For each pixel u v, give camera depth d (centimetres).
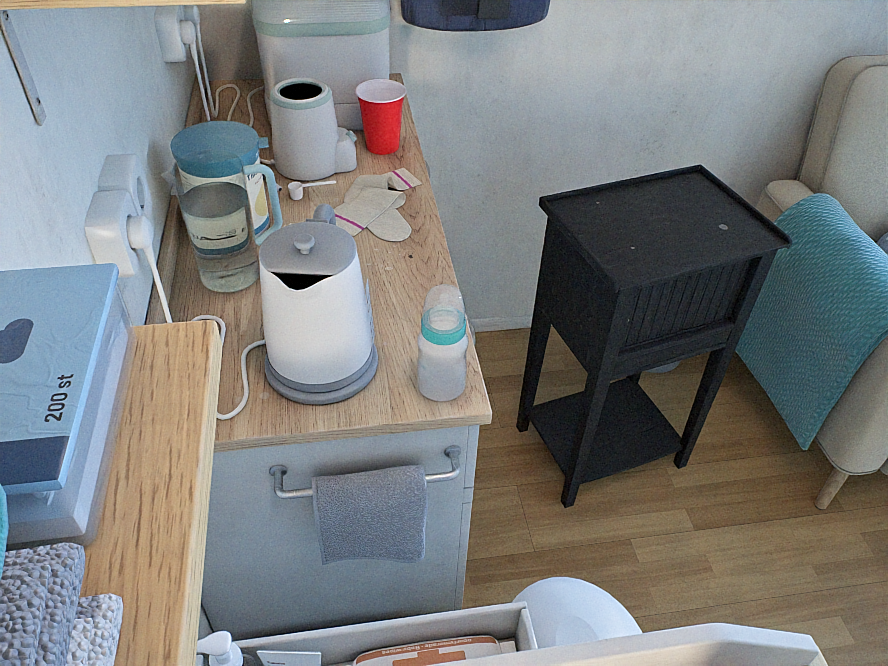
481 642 82.4
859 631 168.3
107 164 90.2
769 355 193.9
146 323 101.9
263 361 102.8
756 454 204.6
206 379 29.8
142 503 25.5
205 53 164.5
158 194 117.2
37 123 70.7
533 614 115.8
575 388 220.7
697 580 176.3
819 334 172.7
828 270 170.9
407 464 103.0
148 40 119.7
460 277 221.4
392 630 80.0
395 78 170.2
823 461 203.5
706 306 157.6
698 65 185.6
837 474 184.3
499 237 213.3
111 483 26.0
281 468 98.5
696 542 183.8
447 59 174.2
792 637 69.3
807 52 188.0
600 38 176.7
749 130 201.5
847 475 183.5
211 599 119.8
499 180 199.8
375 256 121.0
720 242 148.1
